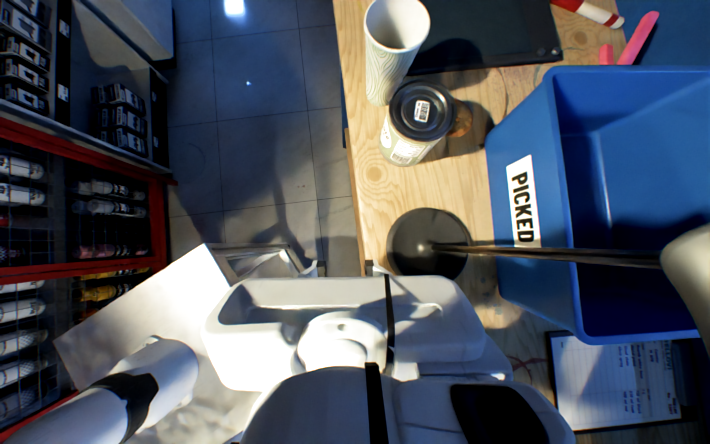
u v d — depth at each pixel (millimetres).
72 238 1085
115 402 313
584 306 259
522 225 254
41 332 641
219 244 532
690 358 293
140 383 351
